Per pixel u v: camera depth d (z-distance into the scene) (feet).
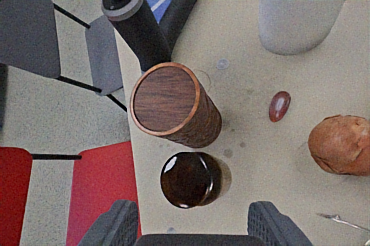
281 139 1.032
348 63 1.018
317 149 0.819
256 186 1.018
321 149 0.802
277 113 1.002
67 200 4.474
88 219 2.439
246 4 1.306
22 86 6.108
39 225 4.563
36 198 4.799
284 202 0.962
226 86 1.212
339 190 0.906
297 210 0.939
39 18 2.553
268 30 1.019
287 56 1.129
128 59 1.565
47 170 4.911
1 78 6.576
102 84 2.941
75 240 2.428
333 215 0.878
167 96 0.788
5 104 6.162
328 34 1.071
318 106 1.013
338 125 0.775
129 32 0.979
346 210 0.883
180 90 0.773
